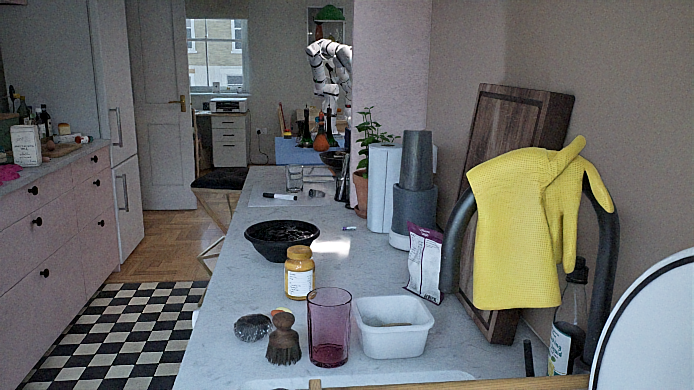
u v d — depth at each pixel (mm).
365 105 1803
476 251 636
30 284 2373
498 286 630
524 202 618
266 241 1309
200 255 3079
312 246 1498
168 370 2485
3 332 2145
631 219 741
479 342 998
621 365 409
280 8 6925
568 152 616
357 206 1834
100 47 3295
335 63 4088
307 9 6943
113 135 3500
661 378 376
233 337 1004
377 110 1812
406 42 1766
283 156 3826
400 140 1847
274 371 897
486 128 1122
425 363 927
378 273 1315
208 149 6965
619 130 765
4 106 3355
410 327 914
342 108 7332
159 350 2654
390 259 1409
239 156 6769
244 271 1316
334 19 6159
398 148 1560
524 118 953
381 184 1580
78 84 3333
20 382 2373
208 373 889
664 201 675
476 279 642
